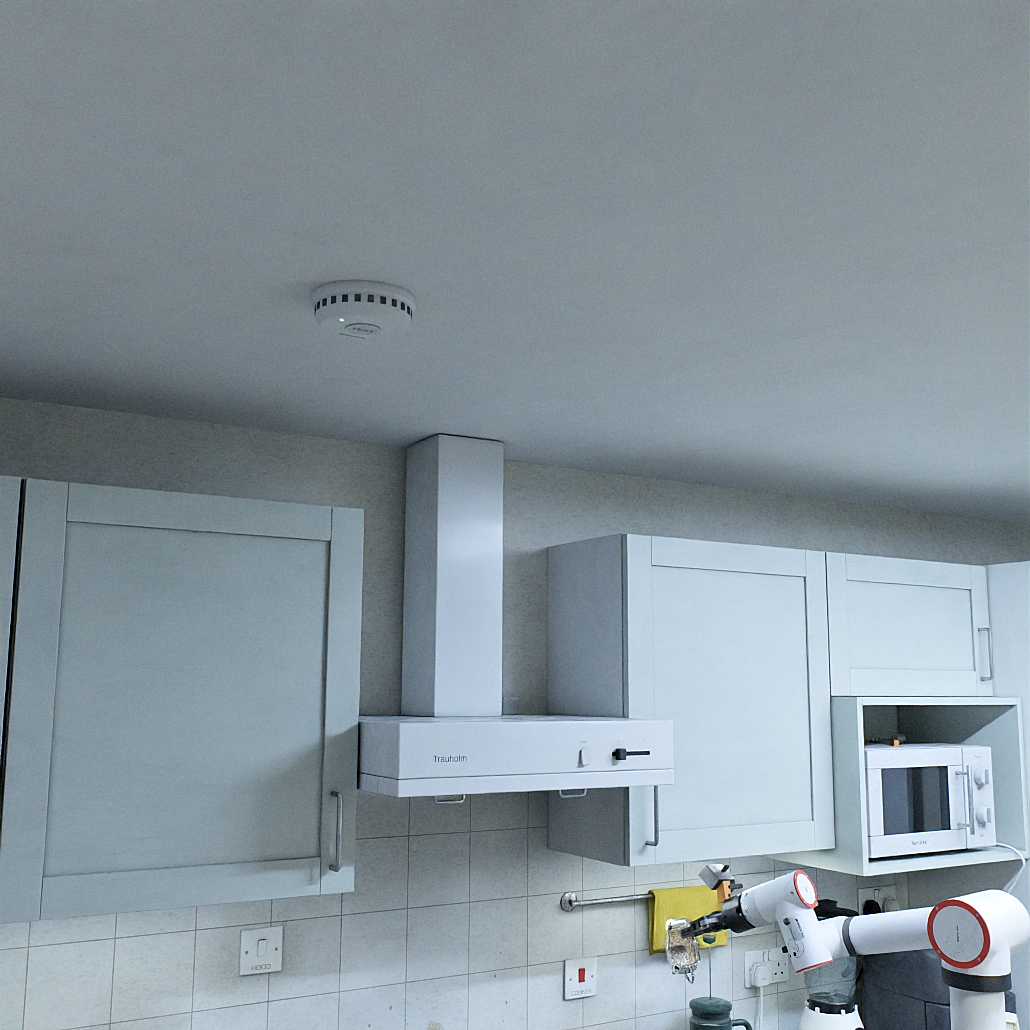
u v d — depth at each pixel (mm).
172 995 2144
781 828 2557
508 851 2547
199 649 1949
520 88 1019
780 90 1019
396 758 1939
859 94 1025
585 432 2390
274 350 1821
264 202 1263
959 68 981
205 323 1687
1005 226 1314
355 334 1592
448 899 2458
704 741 2485
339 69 989
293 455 2413
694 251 1396
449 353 1830
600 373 1940
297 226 1328
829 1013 2726
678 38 938
